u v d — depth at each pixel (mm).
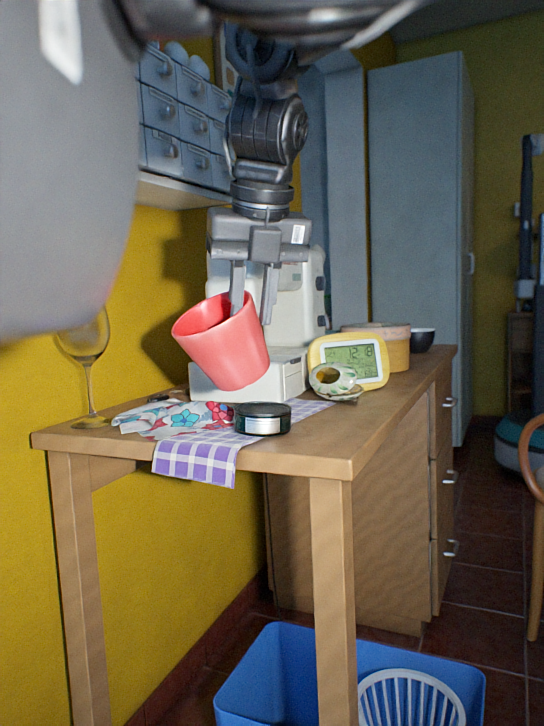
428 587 1486
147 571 1233
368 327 1269
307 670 1180
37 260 183
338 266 3006
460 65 2682
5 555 893
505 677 1358
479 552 1969
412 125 2806
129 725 1172
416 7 462
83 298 244
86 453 831
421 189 2831
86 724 934
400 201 2882
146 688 1238
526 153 2516
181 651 1364
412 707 1092
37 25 149
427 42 3435
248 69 513
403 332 1277
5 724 902
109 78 211
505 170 3359
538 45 3203
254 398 995
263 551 1794
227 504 1567
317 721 1181
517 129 3303
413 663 1083
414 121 2799
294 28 224
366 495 1521
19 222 162
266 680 1173
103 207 224
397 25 3263
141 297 1200
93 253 232
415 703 1089
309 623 1601
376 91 2854
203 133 1085
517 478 2667
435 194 2807
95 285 252
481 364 3573
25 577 930
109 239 244
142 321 1204
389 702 1110
